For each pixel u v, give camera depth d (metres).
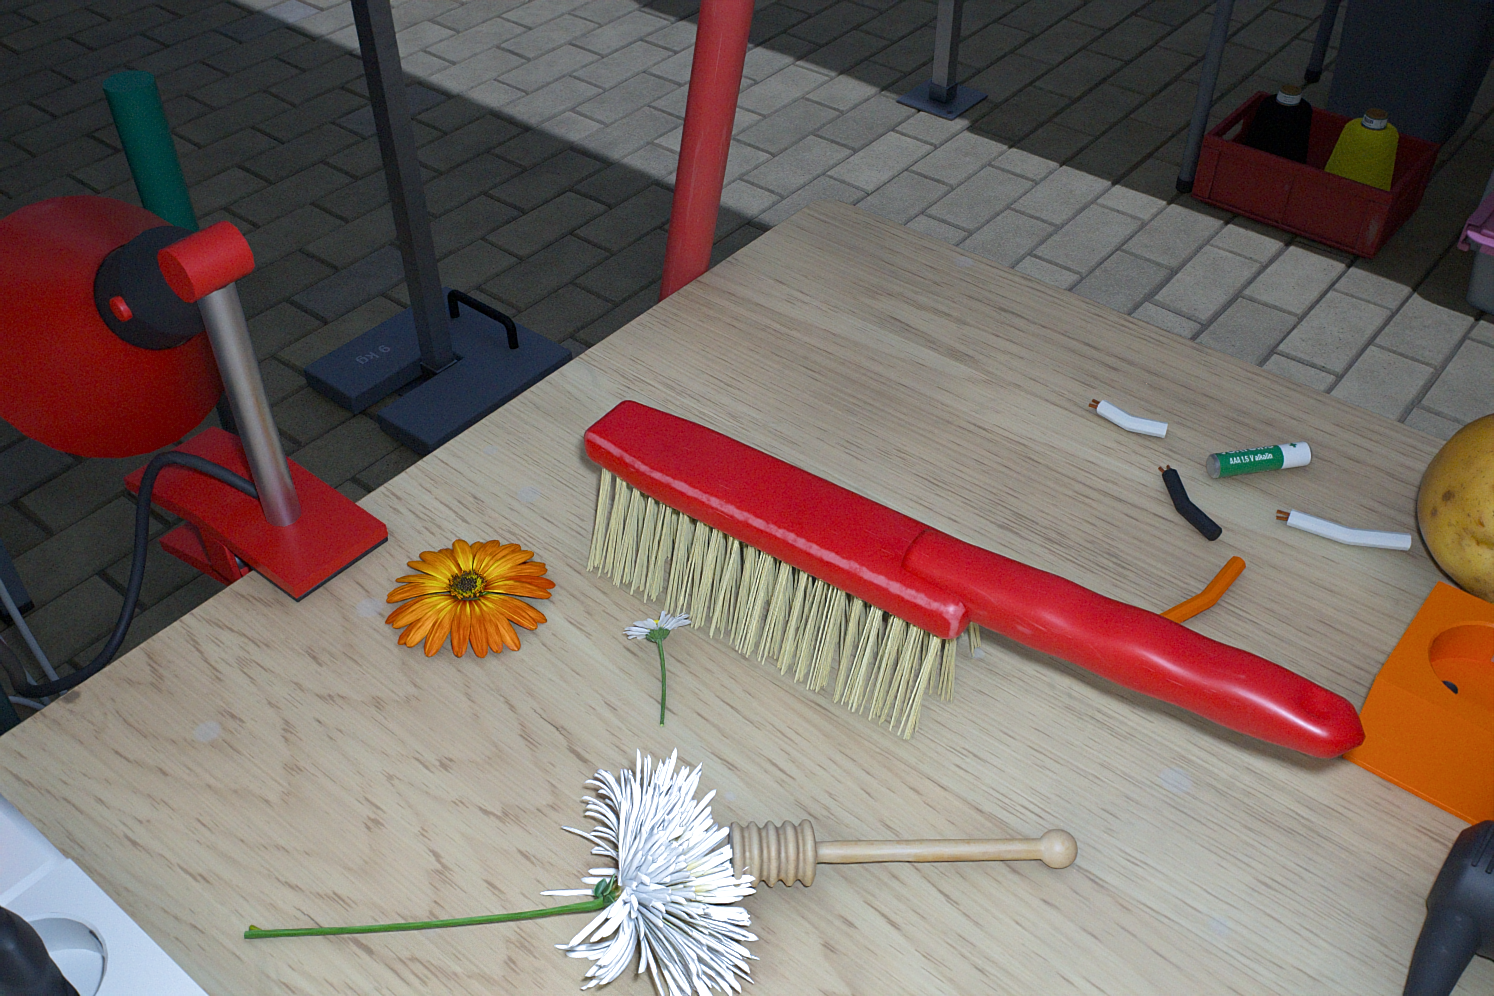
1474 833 0.421
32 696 0.529
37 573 1.696
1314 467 0.598
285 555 0.550
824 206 0.759
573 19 2.862
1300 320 2.072
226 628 0.534
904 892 0.448
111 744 0.494
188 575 1.693
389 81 1.659
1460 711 0.446
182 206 0.880
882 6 2.897
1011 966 0.429
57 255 0.542
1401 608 0.537
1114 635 0.431
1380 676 0.457
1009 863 0.455
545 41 2.786
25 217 0.564
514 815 0.471
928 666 0.479
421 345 1.922
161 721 0.501
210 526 0.562
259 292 2.140
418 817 0.470
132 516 1.770
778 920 0.441
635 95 2.612
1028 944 0.434
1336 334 2.036
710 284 0.705
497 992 0.424
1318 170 2.145
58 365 0.543
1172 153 2.432
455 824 0.468
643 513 0.554
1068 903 0.444
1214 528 0.561
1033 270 2.166
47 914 0.397
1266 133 2.221
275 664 0.521
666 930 0.404
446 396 1.883
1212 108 2.556
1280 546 0.563
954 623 0.458
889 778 0.481
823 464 0.602
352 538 0.557
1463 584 0.519
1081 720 0.498
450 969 0.429
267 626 0.535
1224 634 0.528
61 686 0.561
